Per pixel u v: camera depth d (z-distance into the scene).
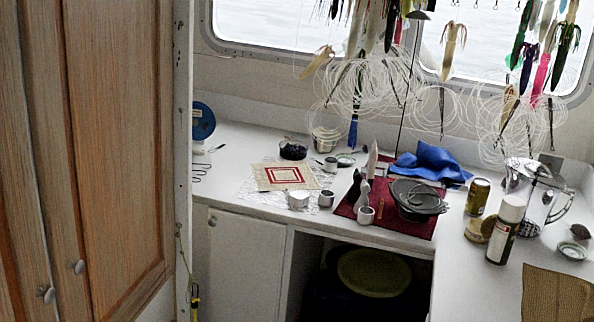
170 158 1.354
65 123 0.925
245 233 1.710
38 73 0.814
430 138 2.101
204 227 1.772
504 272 1.468
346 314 2.094
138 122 1.165
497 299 1.357
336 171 1.948
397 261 2.219
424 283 2.400
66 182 0.944
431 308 1.307
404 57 1.825
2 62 0.733
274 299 1.791
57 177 0.915
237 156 1.989
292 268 1.777
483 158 2.074
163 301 1.540
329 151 2.093
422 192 1.706
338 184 1.860
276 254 1.710
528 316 1.288
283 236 1.680
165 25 1.186
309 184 1.836
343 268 2.152
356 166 2.004
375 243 1.597
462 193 1.882
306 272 2.108
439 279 1.416
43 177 0.882
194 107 1.926
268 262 1.733
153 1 1.133
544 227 1.714
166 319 1.588
